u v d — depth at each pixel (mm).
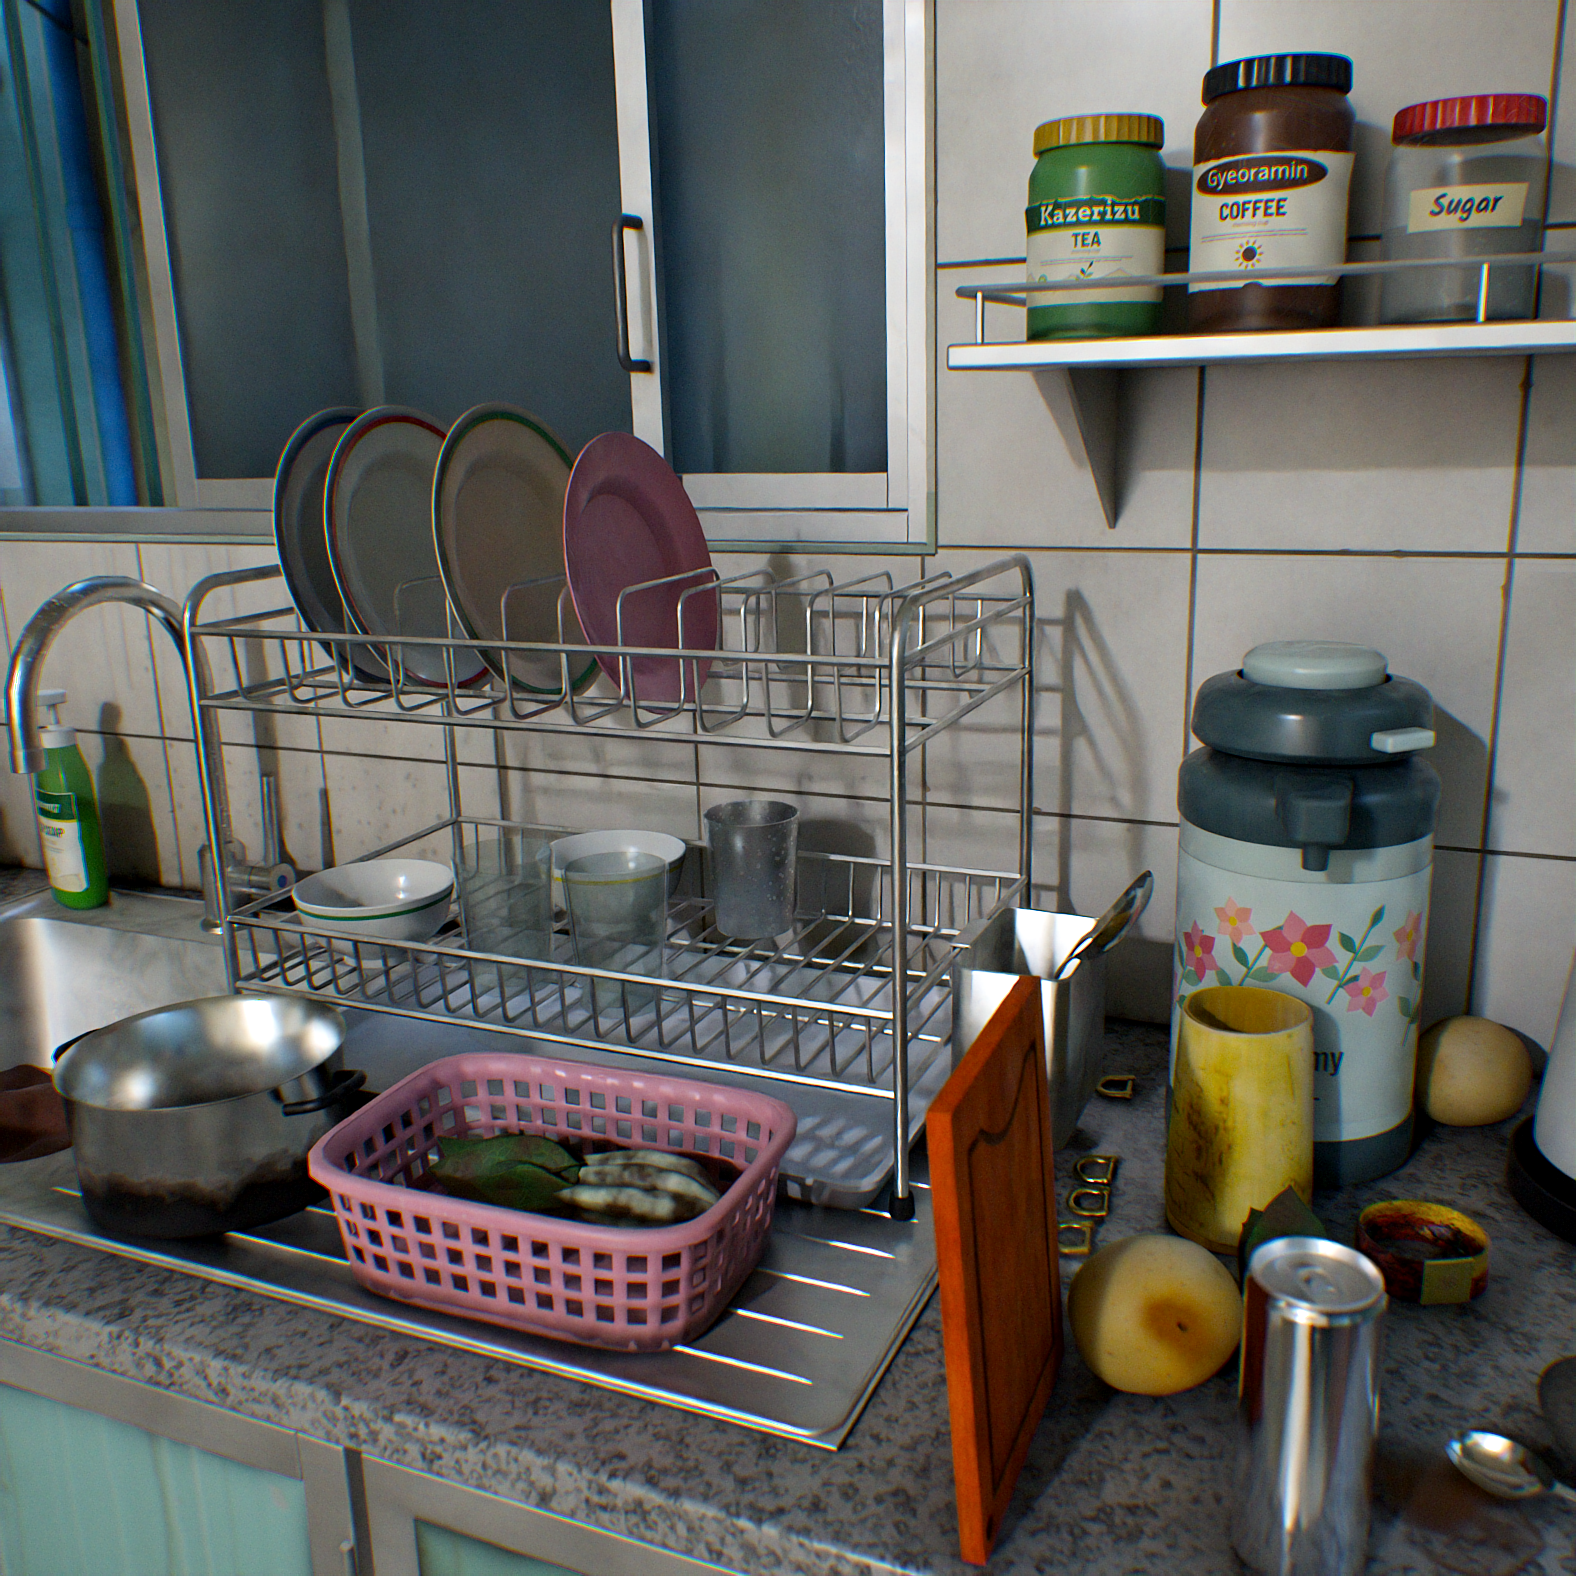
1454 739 1010
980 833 1167
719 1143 889
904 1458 689
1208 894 900
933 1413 718
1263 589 1037
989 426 1087
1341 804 795
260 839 1481
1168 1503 656
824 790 1213
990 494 1099
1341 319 890
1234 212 865
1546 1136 871
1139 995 1146
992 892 1175
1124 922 895
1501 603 979
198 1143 862
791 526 1200
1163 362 848
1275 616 1038
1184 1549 630
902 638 796
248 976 1074
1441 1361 745
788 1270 834
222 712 1460
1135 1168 938
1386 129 940
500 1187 853
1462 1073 945
